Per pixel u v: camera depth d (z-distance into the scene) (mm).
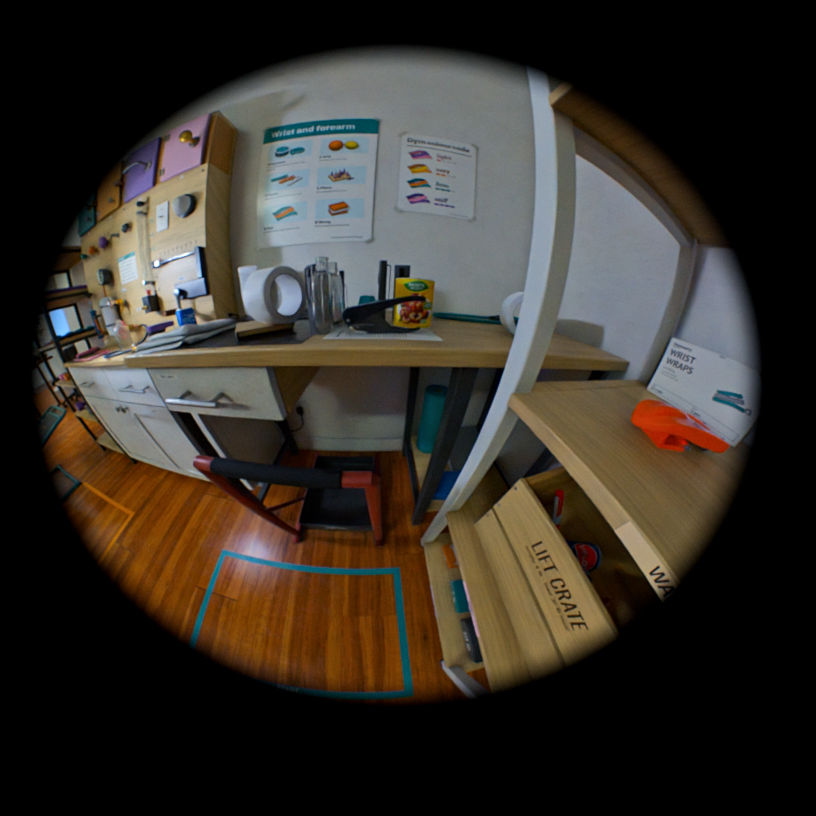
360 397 878
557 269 133
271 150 328
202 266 403
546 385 217
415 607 350
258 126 255
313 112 264
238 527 527
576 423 142
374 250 581
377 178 447
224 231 440
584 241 360
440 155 401
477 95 232
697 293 122
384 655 196
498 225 547
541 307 151
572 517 287
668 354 171
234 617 209
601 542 204
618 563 146
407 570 479
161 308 446
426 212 519
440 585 376
